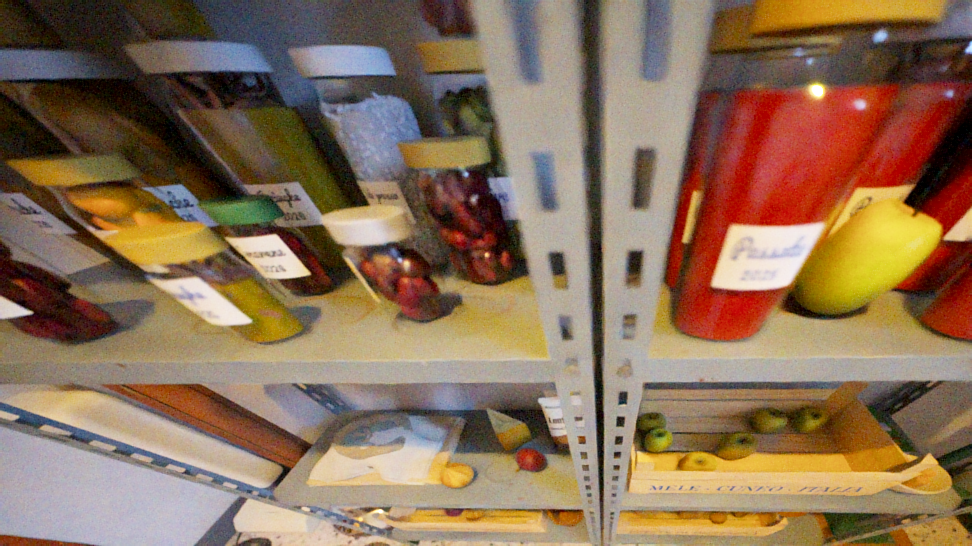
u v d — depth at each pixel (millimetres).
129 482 872
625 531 916
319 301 312
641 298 183
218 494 1072
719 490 569
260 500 596
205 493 1037
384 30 266
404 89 297
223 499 1087
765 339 242
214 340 265
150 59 225
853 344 234
